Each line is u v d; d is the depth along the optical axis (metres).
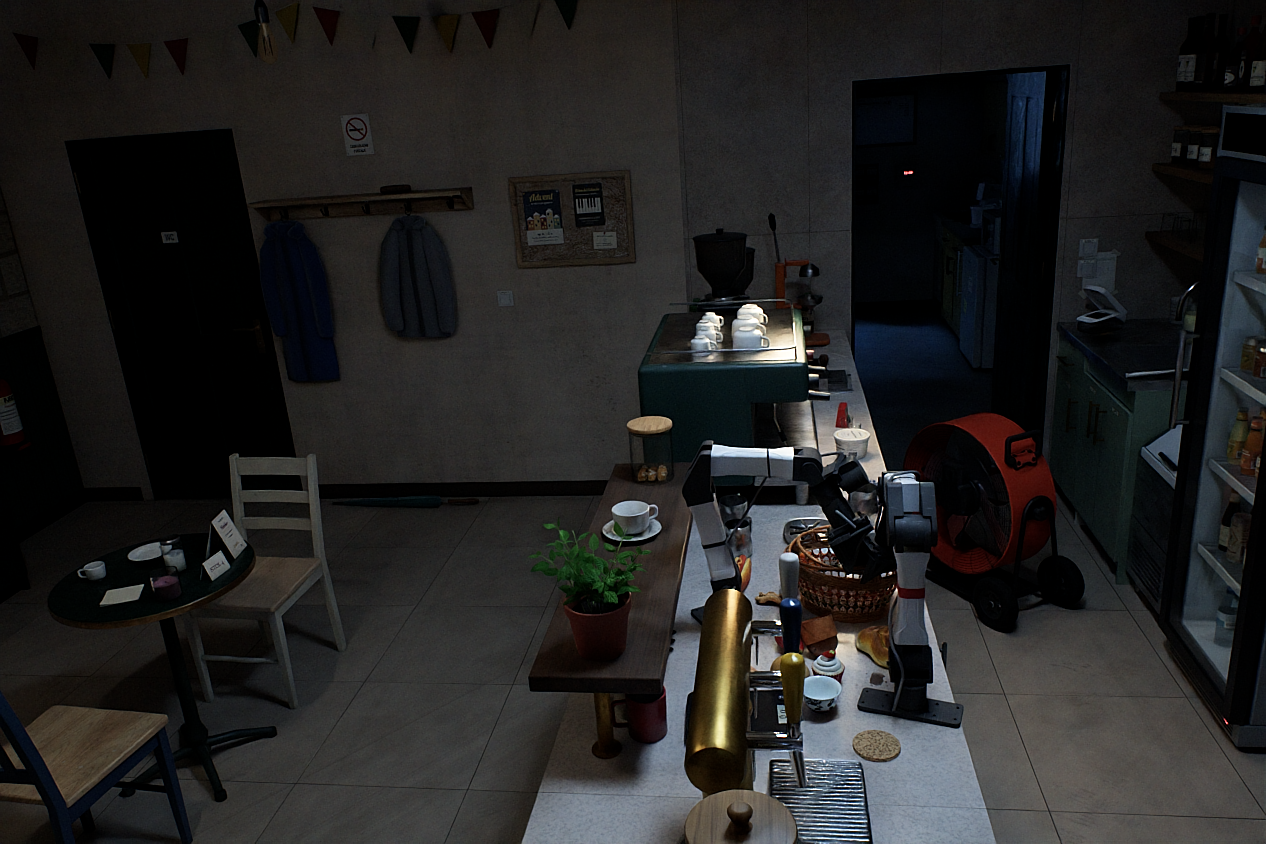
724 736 1.305
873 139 8.773
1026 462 3.818
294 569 3.832
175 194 5.263
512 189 4.972
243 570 3.173
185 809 3.041
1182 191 4.557
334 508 5.603
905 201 8.925
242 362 5.541
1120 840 2.799
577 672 1.827
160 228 5.337
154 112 5.121
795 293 4.970
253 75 4.983
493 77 4.820
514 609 4.335
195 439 5.756
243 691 3.867
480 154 4.956
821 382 4.001
